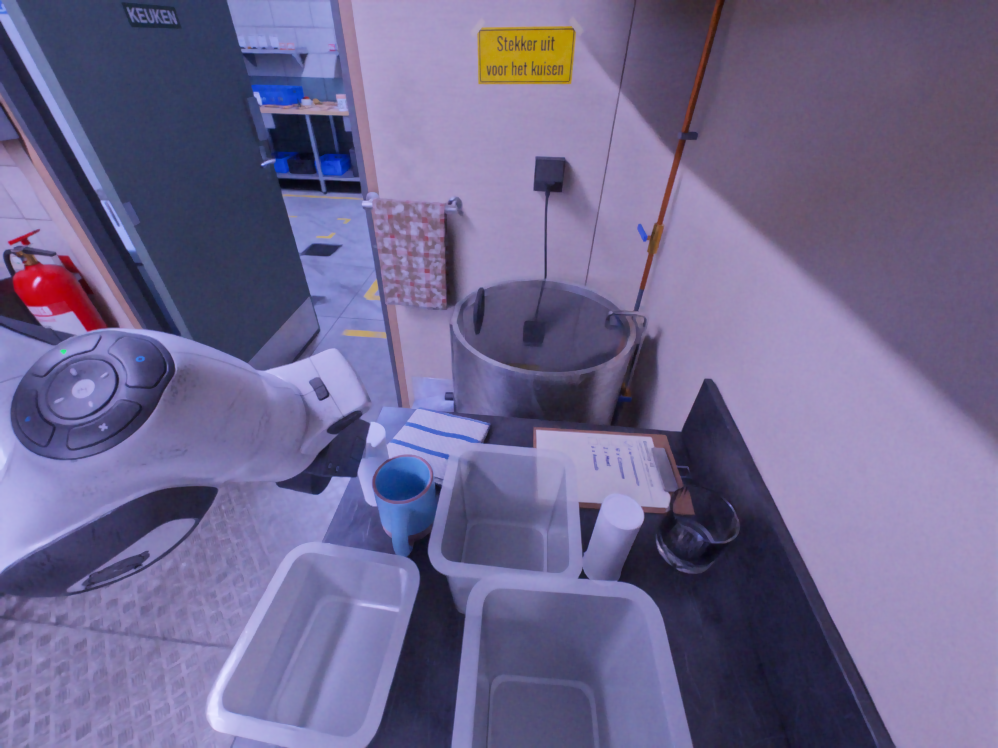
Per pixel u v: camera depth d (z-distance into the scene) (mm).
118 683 1232
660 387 970
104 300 1450
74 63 1174
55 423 198
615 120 962
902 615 343
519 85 939
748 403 596
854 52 445
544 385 822
